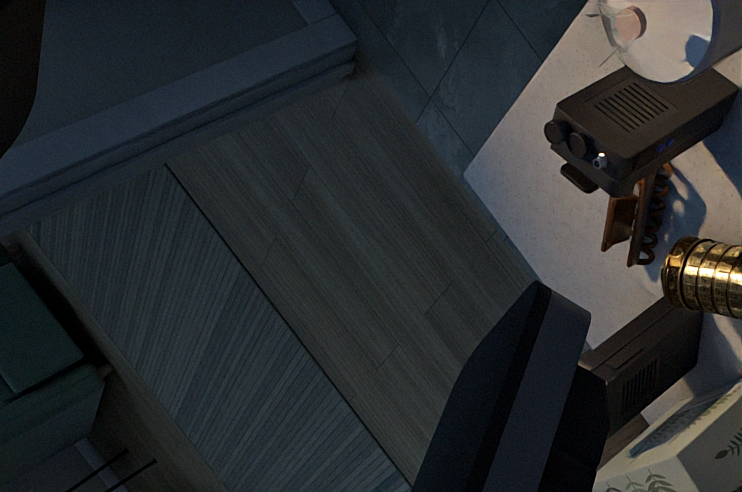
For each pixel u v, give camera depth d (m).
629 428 0.904
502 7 1.748
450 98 1.967
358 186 2.350
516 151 0.788
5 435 4.126
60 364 4.250
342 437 3.161
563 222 0.796
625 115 0.585
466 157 2.030
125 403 4.589
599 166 0.573
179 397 4.018
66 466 5.363
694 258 0.672
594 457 0.104
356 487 3.298
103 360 4.462
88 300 4.139
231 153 2.675
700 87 0.612
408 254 2.361
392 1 1.930
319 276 2.711
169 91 1.849
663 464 0.672
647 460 0.695
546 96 0.735
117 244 3.578
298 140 2.419
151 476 4.962
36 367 4.203
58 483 5.322
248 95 1.938
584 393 0.107
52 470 5.328
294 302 2.894
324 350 2.929
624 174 0.575
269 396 3.383
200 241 3.093
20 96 0.104
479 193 0.847
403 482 3.037
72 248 3.927
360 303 2.639
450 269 2.278
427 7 1.874
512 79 1.825
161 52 1.880
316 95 2.268
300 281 2.800
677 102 0.600
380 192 2.302
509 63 1.809
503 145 0.795
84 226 3.707
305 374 3.095
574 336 0.104
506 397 0.097
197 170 2.861
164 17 1.903
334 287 2.687
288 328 3.000
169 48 1.889
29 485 5.260
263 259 2.881
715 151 0.659
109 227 3.543
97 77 1.812
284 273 2.839
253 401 3.505
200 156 2.803
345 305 2.699
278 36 1.998
